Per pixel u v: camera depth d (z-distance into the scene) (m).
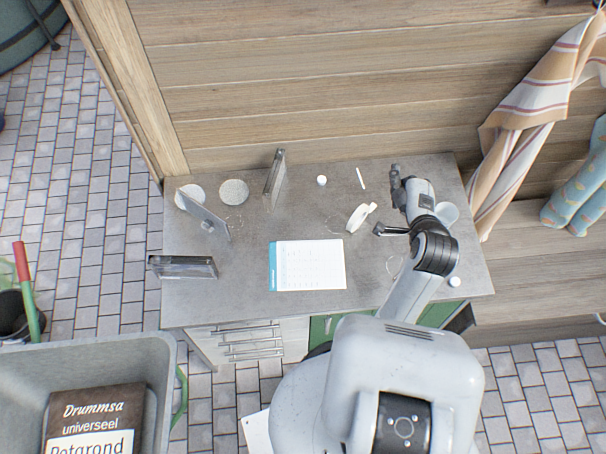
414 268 0.869
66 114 2.685
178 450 1.935
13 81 2.789
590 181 1.532
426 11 1.036
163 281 1.323
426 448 0.346
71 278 2.256
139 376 1.681
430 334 0.410
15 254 1.746
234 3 0.967
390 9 1.021
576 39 1.060
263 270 1.340
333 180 1.473
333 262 1.352
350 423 0.371
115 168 2.530
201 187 1.458
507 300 1.639
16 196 2.450
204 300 1.300
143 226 2.380
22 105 2.711
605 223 1.773
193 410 2.002
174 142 1.339
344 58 1.129
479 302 1.635
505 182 1.466
